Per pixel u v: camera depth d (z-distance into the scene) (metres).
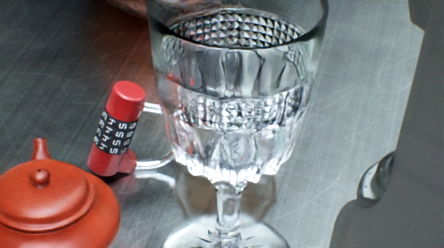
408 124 0.057
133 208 0.564
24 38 0.710
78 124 0.628
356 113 0.646
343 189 0.583
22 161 0.596
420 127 0.056
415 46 0.717
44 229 0.485
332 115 0.644
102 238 0.500
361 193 0.539
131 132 0.563
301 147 0.615
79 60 0.689
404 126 0.058
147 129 0.626
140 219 0.556
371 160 0.606
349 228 0.062
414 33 0.732
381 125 0.636
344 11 0.756
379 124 0.637
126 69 0.681
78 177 0.509
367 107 0.652
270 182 0.586
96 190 0.517
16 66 0.680
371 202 0.066
